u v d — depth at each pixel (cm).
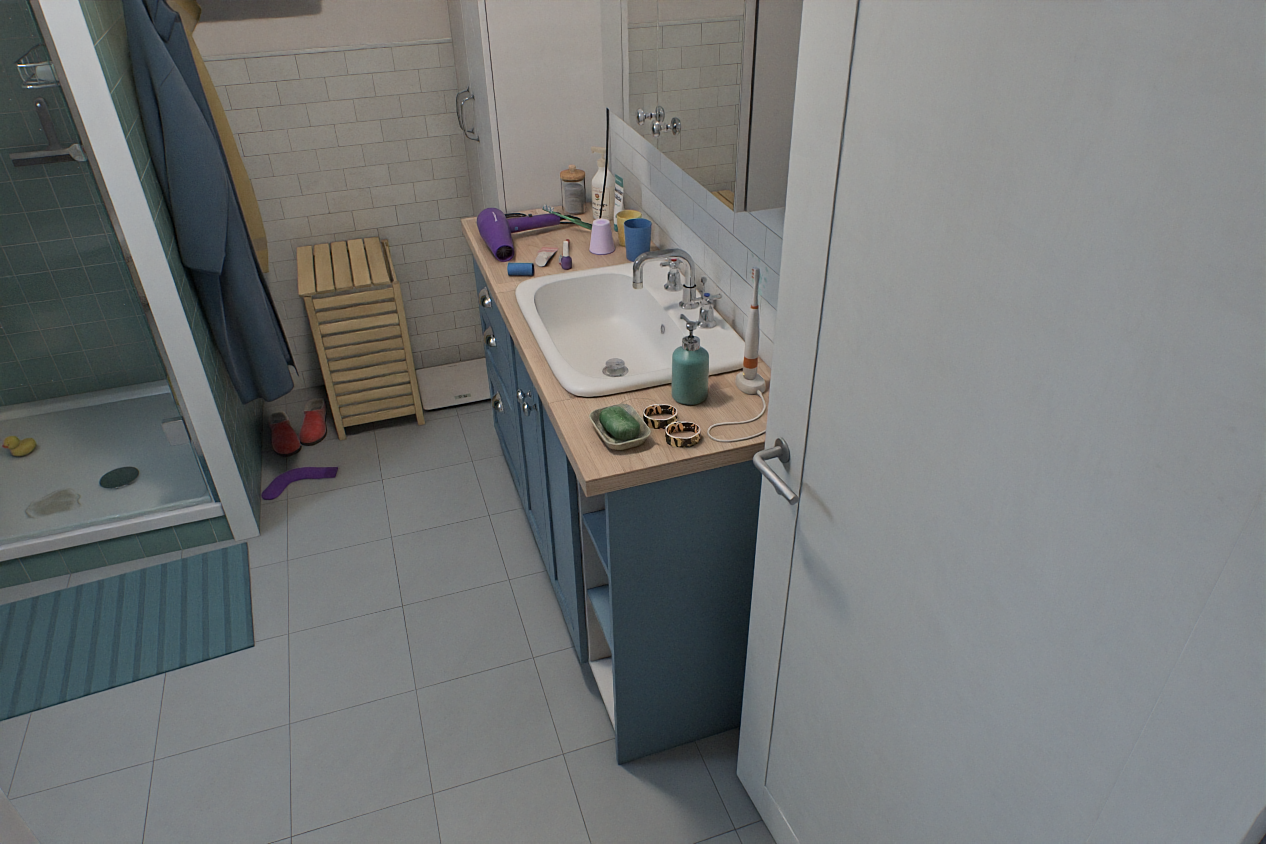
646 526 160.8
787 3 131.7
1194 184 66.1
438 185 310.8
